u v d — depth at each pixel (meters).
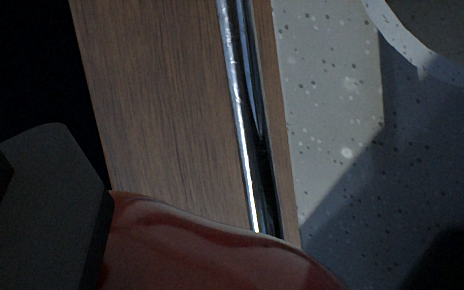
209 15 0.518
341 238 0.397
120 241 0.077
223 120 0.552
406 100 0.344
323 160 0.382
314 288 0.079
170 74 0.559
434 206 0.360
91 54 0.590
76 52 2.854
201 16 0.522
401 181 0.364
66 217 0.063
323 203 0.394
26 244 0.057
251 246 0.080
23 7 2.596
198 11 0.522
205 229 0.081
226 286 0.076
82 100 2.918
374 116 0.356
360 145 0.367
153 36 0.551
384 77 0.345
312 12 0.349
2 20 2.523
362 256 0.395
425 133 0.346
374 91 0.351
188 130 0.573
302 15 0.353
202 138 0.569
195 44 0.535
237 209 0.582
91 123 2.980
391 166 0.363
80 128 2.928
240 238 0.081
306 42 0.358
